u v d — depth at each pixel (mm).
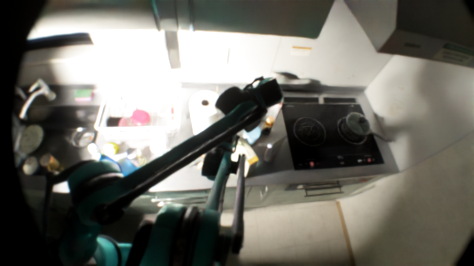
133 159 930
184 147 416
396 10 379
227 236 240
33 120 1168
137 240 256
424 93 1068
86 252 433
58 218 1488
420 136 1100
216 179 455
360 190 1623
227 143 629
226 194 1251
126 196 314
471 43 436
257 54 1167
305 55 1211
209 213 287
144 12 548
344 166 1201
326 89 1488
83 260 443
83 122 1261
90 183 329
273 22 628
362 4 475
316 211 1888
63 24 523
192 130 1173
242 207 315
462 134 862
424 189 1069
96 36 937
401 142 1233
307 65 1283
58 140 1191
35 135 1168
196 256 242
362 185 1521
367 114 1448
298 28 655
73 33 1018
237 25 624
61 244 405
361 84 1501
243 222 279
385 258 1320
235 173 590
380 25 425
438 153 993
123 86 1230
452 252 849
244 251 1632
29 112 1101
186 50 1088
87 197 319
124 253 657
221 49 1103
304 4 586
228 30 635
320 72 1349
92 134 1316
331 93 1496
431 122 1031
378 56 1271
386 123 1355
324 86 1457
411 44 424
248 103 467
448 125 935
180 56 1116
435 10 395
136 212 1497
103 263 552
